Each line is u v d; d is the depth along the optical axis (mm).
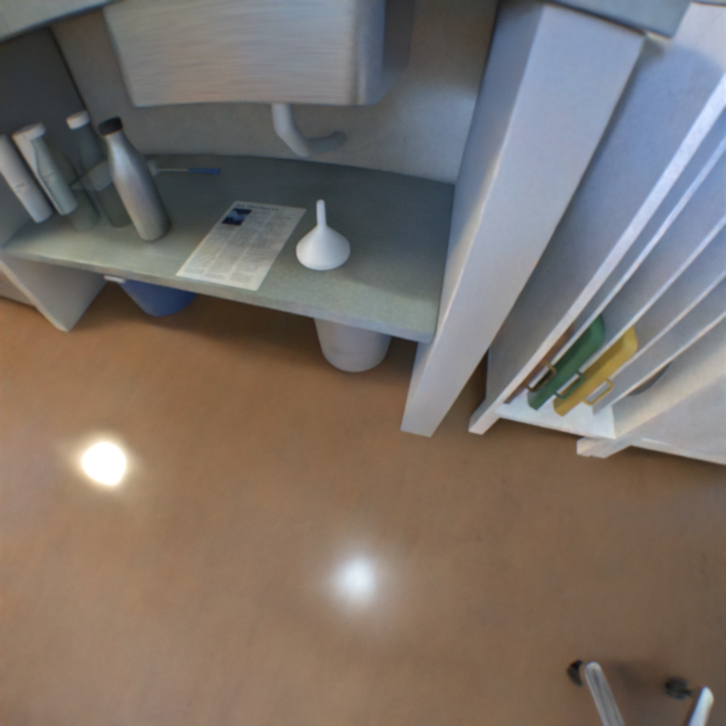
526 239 324
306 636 587
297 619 606
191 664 531
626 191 311
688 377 500
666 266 390
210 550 672
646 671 505
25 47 517
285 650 568
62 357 922
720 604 563
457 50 534
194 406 861
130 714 451
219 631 577
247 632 582
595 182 390
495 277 379
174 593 611
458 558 684
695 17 178
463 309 439
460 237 462
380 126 721
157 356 940
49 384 867
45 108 643
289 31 255
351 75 286
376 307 555
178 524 696
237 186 754
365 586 650
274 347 970
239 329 1001
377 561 681
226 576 644
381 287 580
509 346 677
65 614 543
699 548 652
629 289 481
